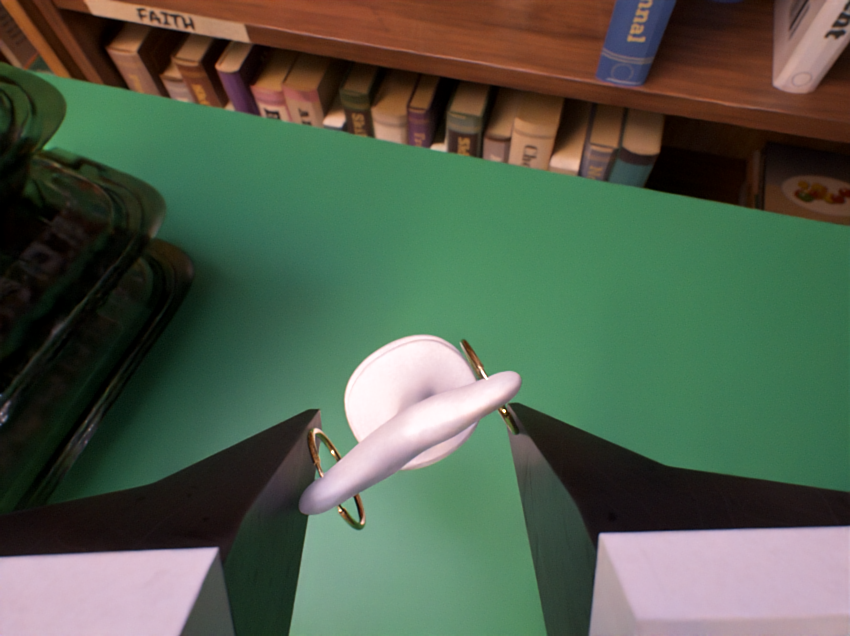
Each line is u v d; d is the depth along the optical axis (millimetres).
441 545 309
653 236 397
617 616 57
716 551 59
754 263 385
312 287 385
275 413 345
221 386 354
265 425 342
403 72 576
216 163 438
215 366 361
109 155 444
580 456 88
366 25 461
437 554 307
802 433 332
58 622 53
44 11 513
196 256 399
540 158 537
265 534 79
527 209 411
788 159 694
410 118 542
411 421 104
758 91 416
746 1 462
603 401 344
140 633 52
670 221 403
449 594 298
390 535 312
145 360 364
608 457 87
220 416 345
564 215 408
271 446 97
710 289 377
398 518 316
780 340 359
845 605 53
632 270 385
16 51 826
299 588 301
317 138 448
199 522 69
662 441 332
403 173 429
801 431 332
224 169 435
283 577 88
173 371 360
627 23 381
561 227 403
